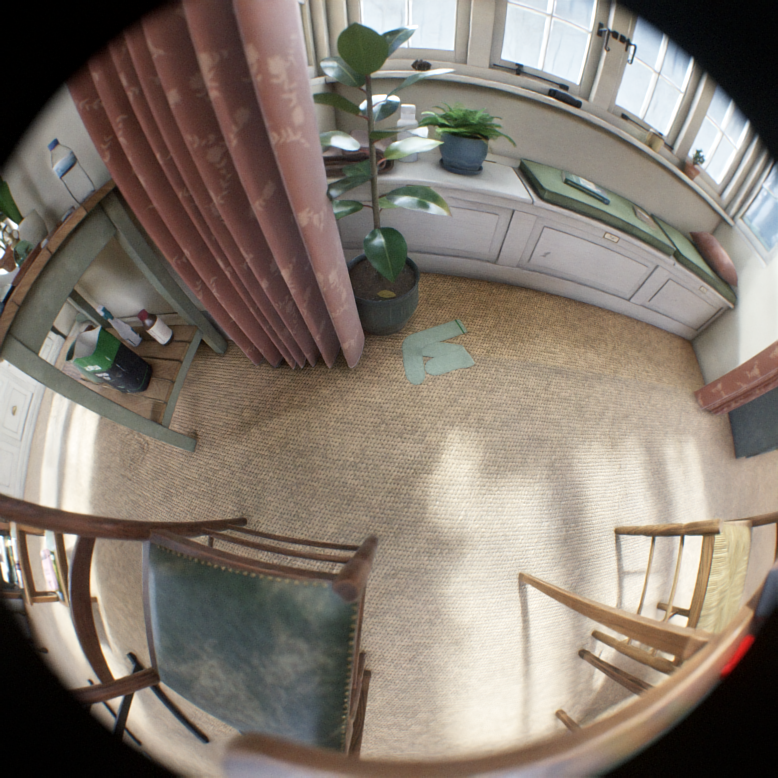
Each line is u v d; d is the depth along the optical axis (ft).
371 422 2.686
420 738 1.074
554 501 2.281
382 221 2.839
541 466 2.443
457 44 1.329
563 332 3.123
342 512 2.326
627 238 2.049
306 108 0.747
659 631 0.377
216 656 0.634
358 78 0.903
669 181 1.773
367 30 0.423
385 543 2.203
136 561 1.869
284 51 0.403
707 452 2.225
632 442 2.462
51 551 1.037
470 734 1.047
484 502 2.333
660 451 2.366
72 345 1.669
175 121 0.522
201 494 2.341
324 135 1.318
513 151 2.632
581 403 2.709
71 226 0.628
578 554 2.005
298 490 2.407
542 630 1.675
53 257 0.598
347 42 0.510
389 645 1.741
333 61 0.815
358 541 2.212
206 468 2.466
